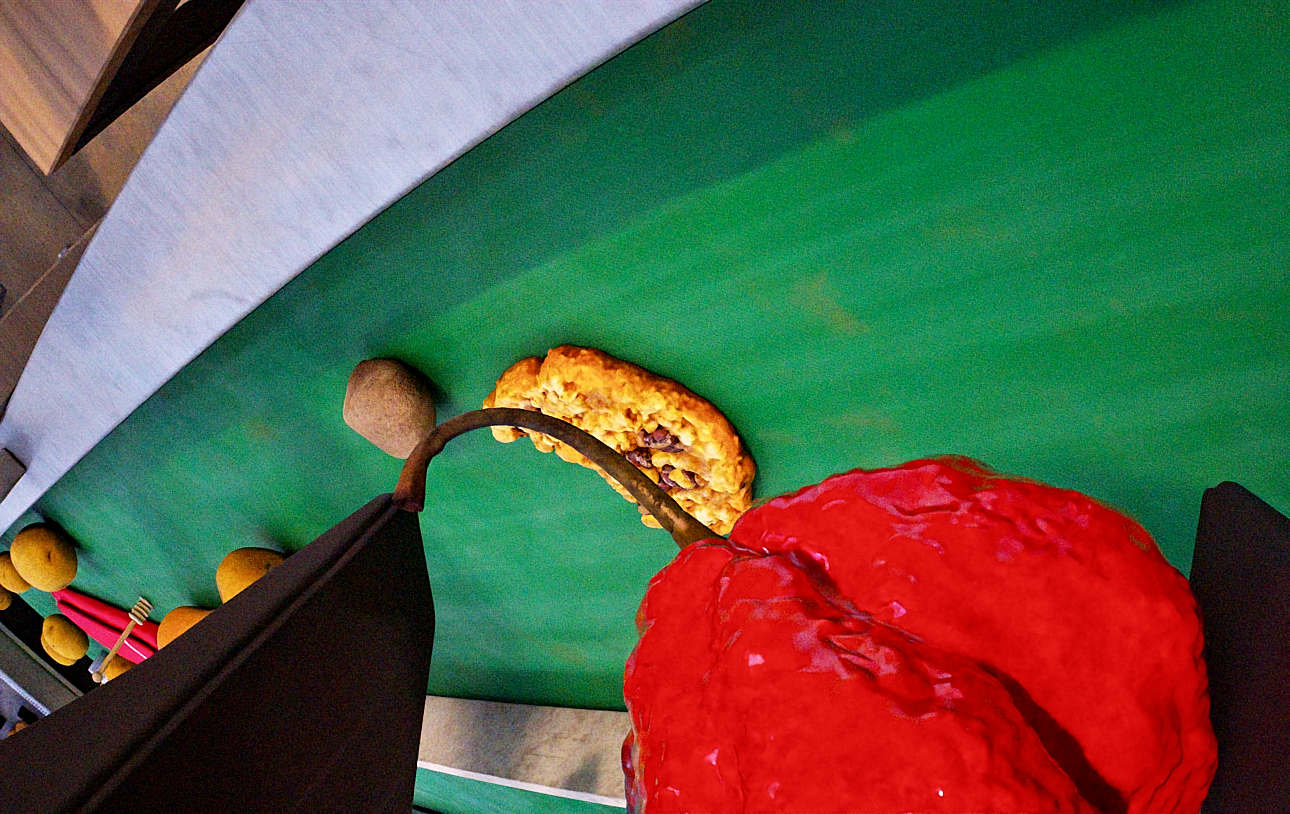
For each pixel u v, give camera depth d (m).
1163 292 0.191
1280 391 0.193
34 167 1.992
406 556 0.071
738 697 0.053
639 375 0.285
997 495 0.062
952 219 0.203
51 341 0.354
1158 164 0.169
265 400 0.415
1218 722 0.059
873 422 0.264
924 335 0.233
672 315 0.266
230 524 0.575
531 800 0.789
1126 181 0.176
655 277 0.257
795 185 0.215
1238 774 0.054
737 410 0.285
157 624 0.987
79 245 0.522
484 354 0.316
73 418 0.416
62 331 0.340
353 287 0.318
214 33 0.420
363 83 0.174
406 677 0.070
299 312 0.346
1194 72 0.151
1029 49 0.165
